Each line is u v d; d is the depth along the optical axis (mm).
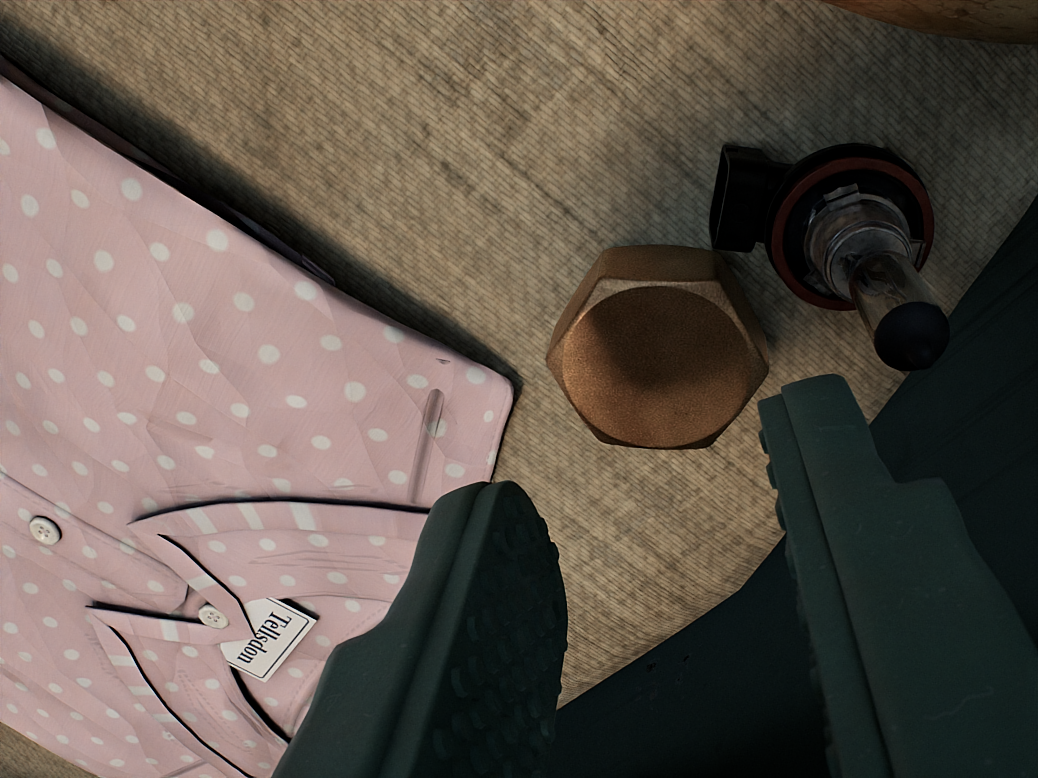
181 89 176
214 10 167
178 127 181
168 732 278
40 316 190
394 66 167
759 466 200
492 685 95
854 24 150
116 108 181
